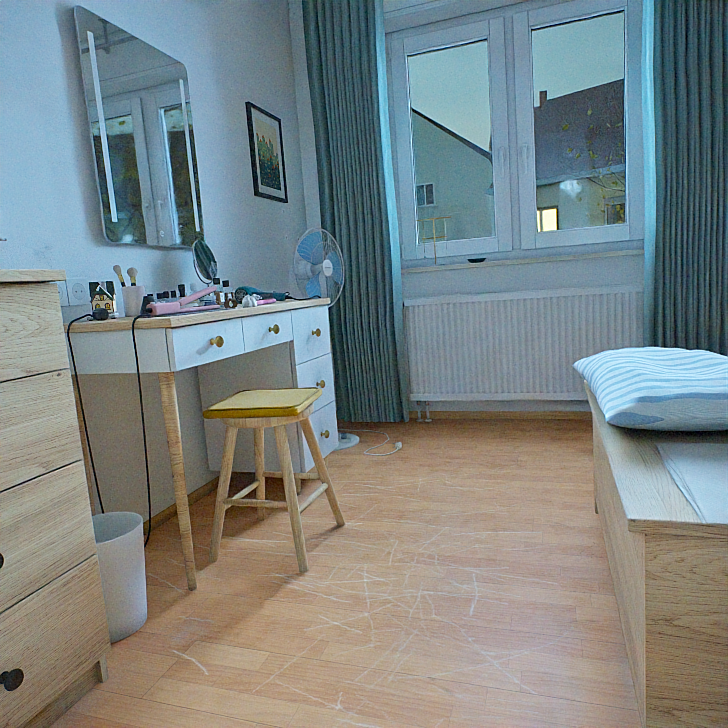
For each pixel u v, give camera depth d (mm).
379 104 2894
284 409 1582
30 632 1014
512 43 2946
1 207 1474
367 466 2489
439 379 3104
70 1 1709
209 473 2329
